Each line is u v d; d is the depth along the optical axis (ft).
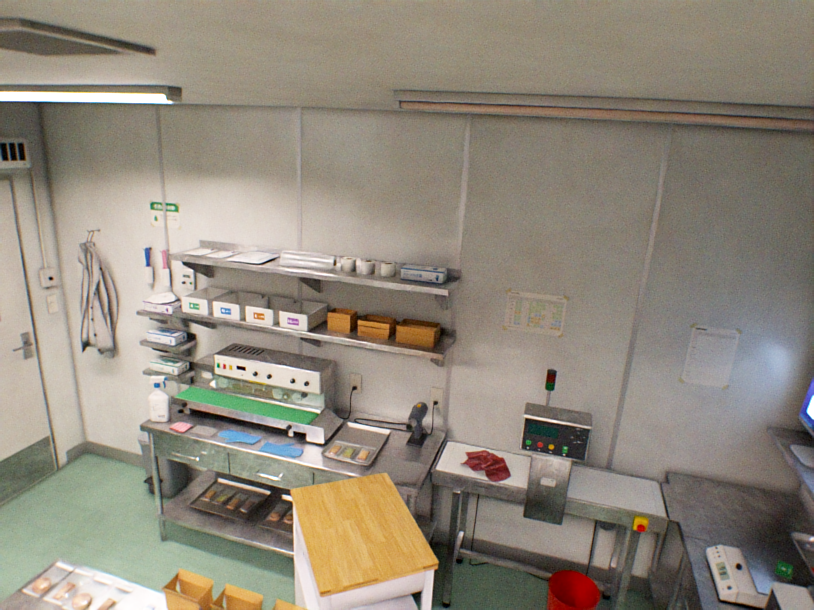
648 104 4.847
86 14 2.518
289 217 9.780
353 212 9.401
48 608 5.520
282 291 10.245
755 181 7.534
